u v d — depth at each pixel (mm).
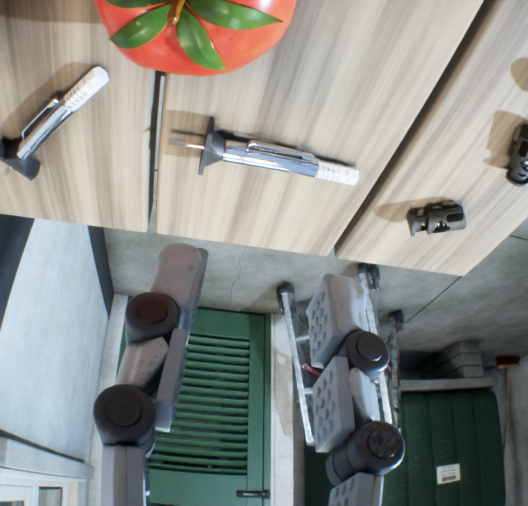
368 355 97
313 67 142
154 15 84
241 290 2112
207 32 88
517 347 3073
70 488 1387
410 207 209
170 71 104
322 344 107
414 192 199
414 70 139
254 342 2222
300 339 1910
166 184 199
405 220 219
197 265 107
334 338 103
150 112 162
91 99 152
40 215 218
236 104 158
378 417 91
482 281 2028
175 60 97
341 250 247
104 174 191
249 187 201
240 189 202
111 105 156
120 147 176
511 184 189
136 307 92
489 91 142
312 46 134
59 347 1154
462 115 155
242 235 235
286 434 1974
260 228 229
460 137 166
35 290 902
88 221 223
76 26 122
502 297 2204
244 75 146
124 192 203
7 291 558
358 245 241
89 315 1585
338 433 85
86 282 1477
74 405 1373
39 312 944
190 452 1840
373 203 209
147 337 89
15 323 778
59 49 130
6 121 157
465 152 173
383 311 2326
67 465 1046
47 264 980
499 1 107
